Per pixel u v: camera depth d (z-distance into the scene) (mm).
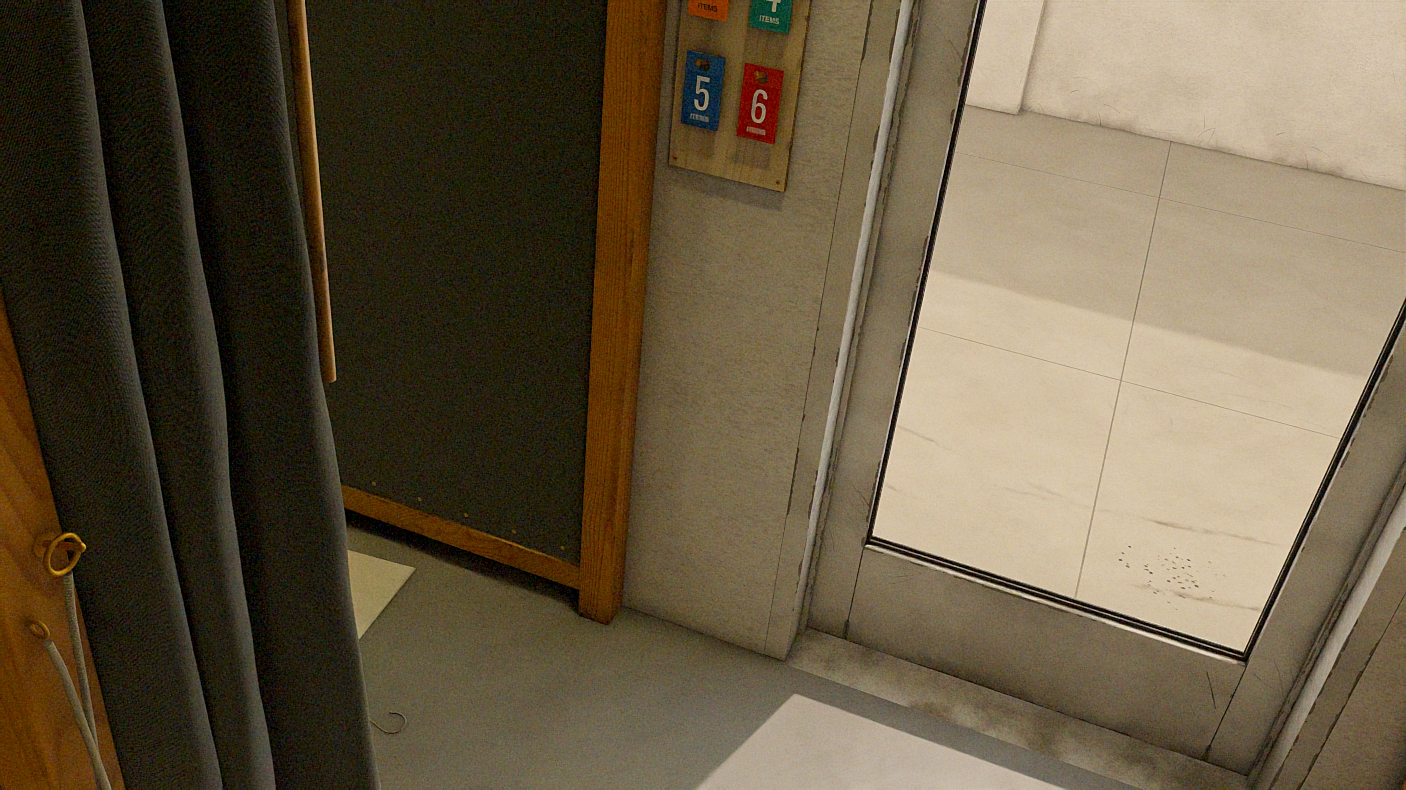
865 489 2300
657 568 2458
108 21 848
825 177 1916
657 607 2511
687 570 2430
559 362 2222
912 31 1841
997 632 2346
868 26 1778
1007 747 2316
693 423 2247
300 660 1336
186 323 974
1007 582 2302
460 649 2399
